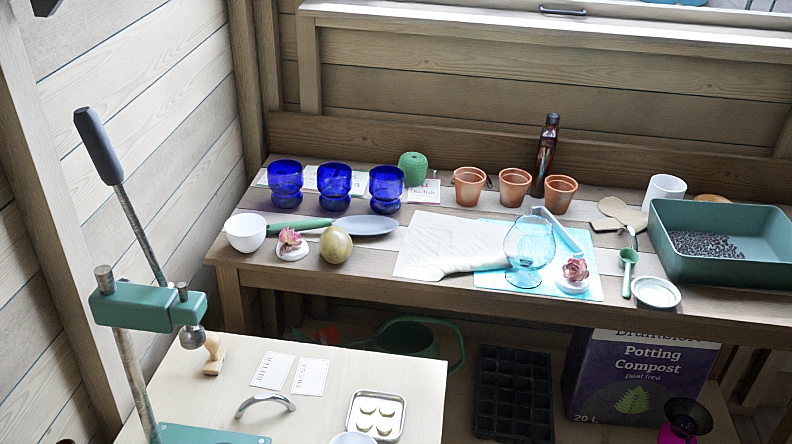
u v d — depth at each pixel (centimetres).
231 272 135.0
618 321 128.8
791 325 121.5
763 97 151.1
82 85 94.7
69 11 89.8
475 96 160.8
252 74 155.5
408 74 159.9
